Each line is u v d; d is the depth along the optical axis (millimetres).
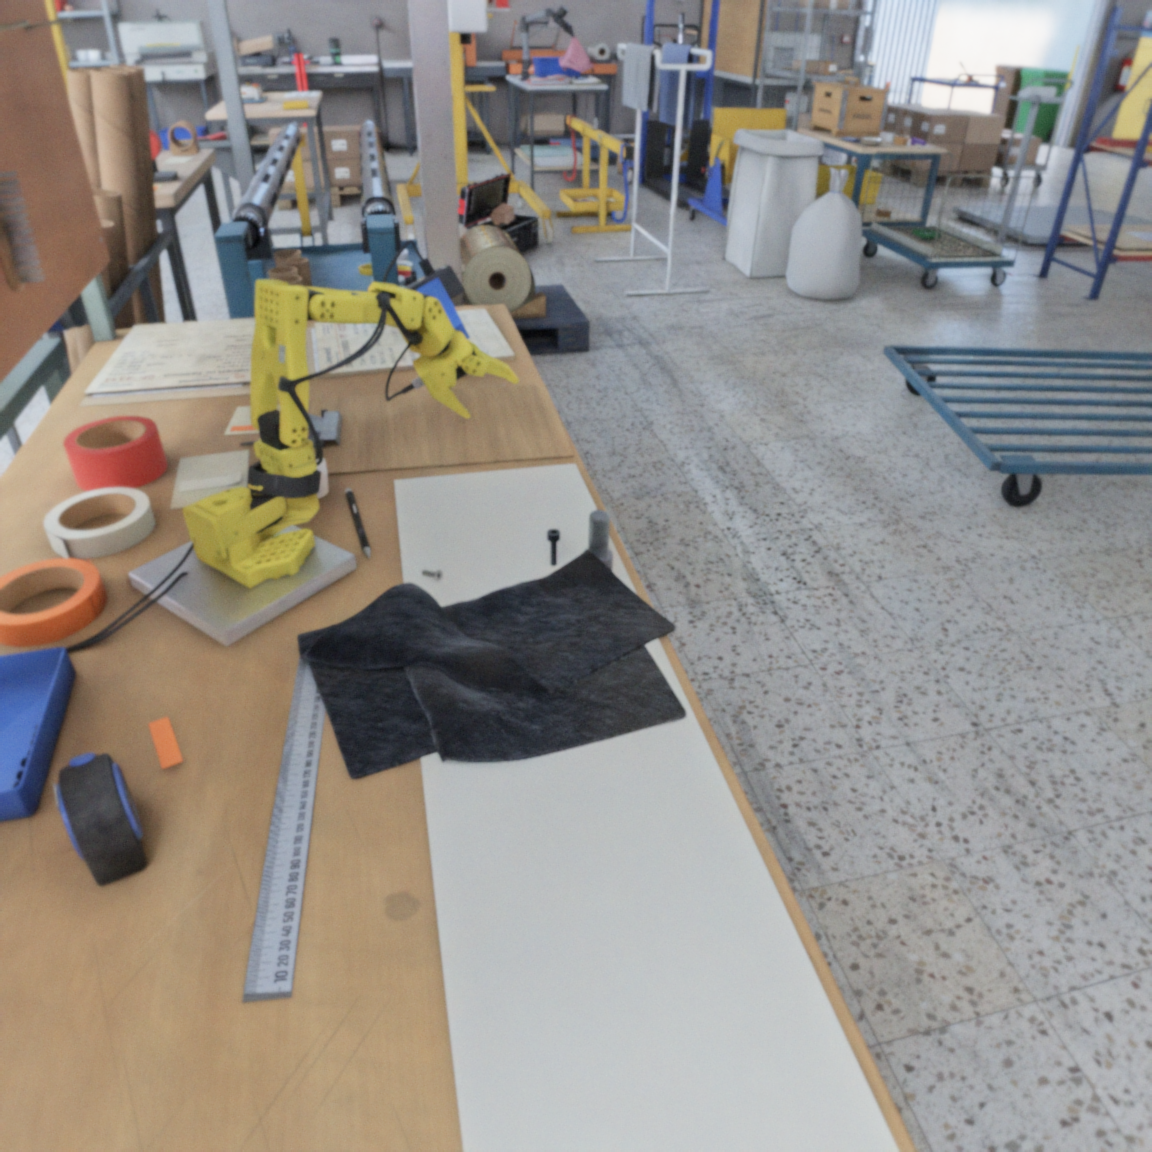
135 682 695
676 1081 442
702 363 3785
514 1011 473
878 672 2081
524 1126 422
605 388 3527
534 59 7128
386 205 1799
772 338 4082
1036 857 1629
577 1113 428
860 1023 1358
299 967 494
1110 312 4621
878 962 1448
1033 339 4184
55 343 1650
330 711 666
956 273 5180
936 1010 1375
